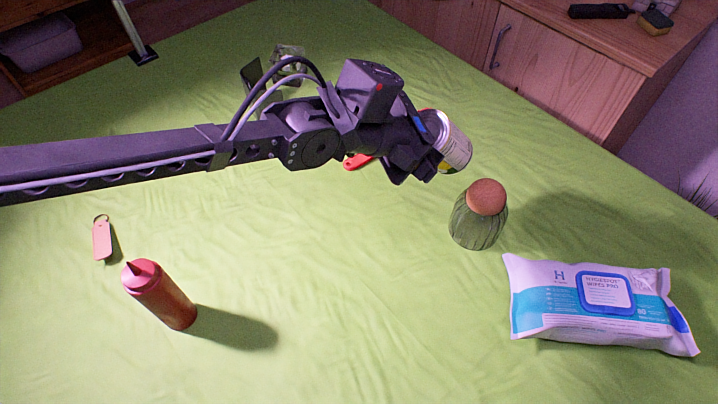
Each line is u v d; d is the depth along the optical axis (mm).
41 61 2170
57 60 2222
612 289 686
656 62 1004
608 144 1309
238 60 1142
